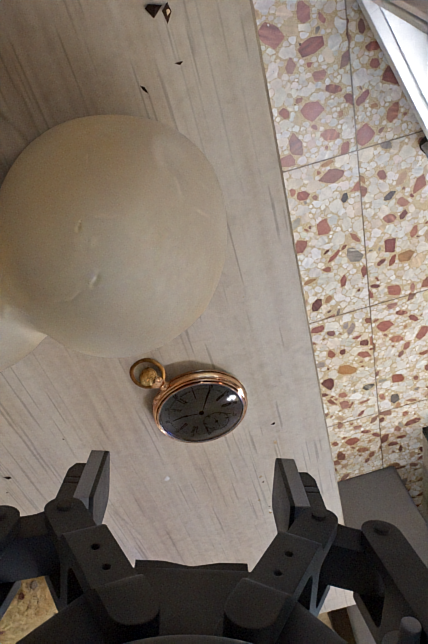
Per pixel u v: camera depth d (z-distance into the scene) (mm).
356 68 1141
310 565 155
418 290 1532
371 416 1835
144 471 337
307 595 162
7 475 320
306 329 287
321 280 1460
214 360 290
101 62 195
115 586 137
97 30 189
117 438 315
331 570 180
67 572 158
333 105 1181
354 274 1465
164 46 195
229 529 390
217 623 138
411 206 1363
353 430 1866
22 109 201
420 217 1387
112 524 365
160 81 202
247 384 305
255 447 339
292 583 145
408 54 989
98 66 196
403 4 739
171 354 283
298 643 134
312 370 306
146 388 289
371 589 177
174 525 377
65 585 161
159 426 300
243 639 128
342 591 476
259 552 416
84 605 142
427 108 1067
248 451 340
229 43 198
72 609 141
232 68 203
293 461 222
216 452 336
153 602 133
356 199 1328
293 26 1074
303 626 140
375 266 1459
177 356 285
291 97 1157
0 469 316
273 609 133
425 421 1896
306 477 219
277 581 146
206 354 287
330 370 1673
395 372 1722
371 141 1243
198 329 276
